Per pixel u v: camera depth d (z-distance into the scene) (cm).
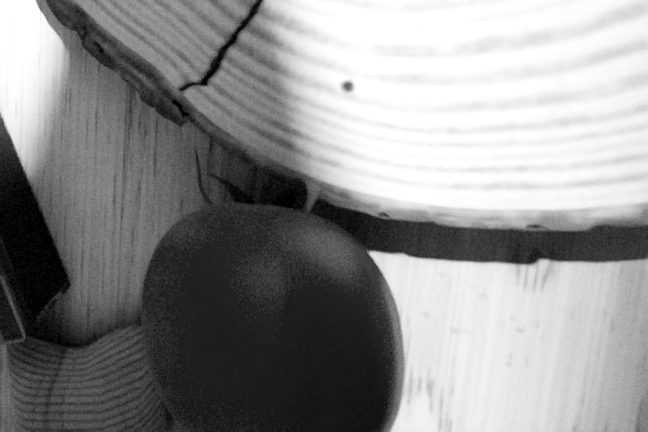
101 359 18.5
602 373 14.3
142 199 19.4
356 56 13.7
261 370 11.2
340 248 12.6
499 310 15.1
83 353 19.6
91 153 20.0
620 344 14.1
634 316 13.9
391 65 13.4
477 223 13.0
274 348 11.2
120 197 19.7
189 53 15.5
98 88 19.6
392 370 11.6
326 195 14.3
